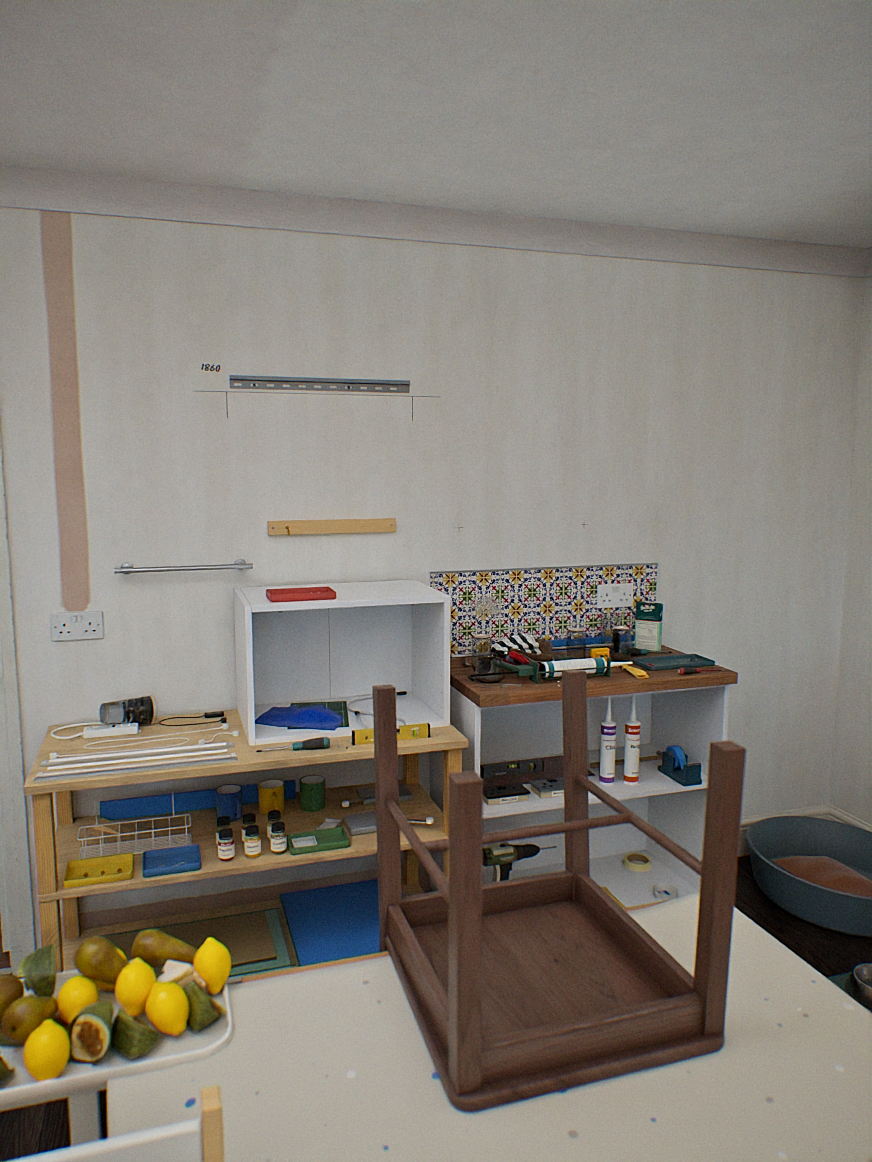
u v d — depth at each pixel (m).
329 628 2.801
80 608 2.600
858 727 3.449
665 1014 1.222
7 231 2.411
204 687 2.746
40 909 2.183
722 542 3.282
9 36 1.608
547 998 1.326
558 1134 1.087
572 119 1.998
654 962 1.366
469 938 1.092
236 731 2.494
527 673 2.637
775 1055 1.230
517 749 3.096
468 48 1.653
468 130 2.065
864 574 3.386
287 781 2.790
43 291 2.458
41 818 2.155
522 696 2.544
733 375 3.201
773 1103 1.139
